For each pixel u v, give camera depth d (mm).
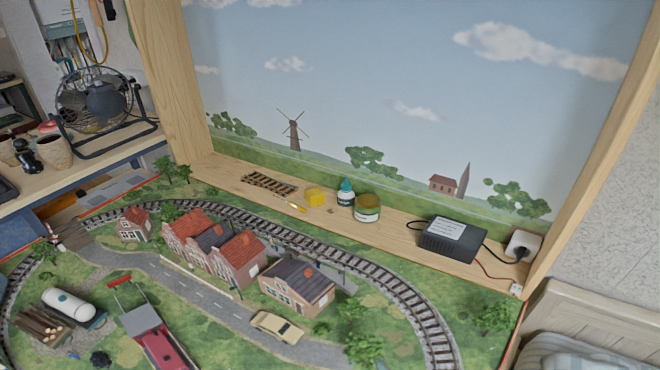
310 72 824
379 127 820
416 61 677
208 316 666
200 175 1101
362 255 811
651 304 705
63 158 894
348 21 695
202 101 1100
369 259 797
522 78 592
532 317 847
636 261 672
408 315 666
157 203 973
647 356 734
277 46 824
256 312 677
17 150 883
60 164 900
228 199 994
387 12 643
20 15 1664
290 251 758
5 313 635
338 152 934
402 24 644
